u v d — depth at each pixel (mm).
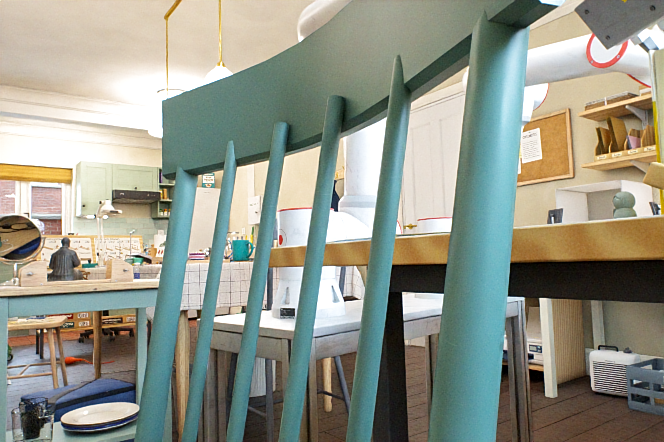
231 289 2114
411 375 3188
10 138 6292
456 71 236
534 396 2623
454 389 175
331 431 2189
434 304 1141
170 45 4205
